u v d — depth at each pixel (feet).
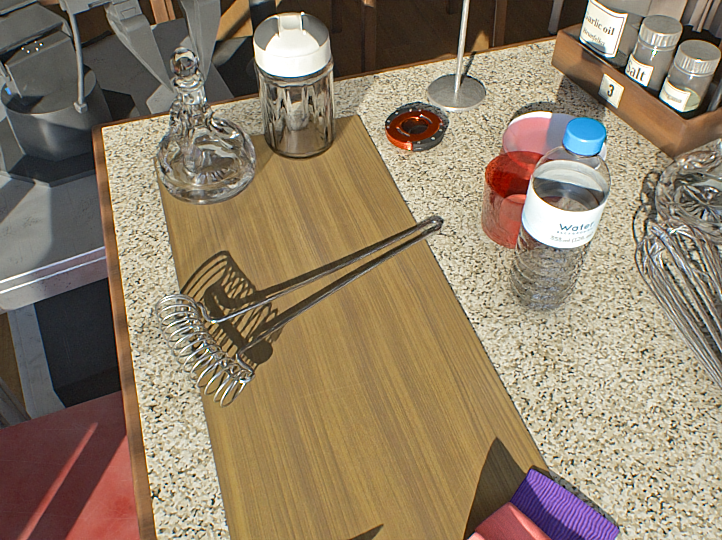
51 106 2.871
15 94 2.872
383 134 2.402
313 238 2.070
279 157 2.316
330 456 1.611
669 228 1.920
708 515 1.520
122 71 3.511
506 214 2.052
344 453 1.615
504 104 2.516
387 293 1.931
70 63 2.932
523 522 1.462
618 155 2.327
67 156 3.014
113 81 3.453
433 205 2.169
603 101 2.498
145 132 2.413
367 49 6.271
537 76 2.633
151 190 2.217
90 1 1.720
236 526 1.503
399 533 1.493
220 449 1.622
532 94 2.557
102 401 2.741
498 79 2.620
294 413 1.685
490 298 1.924
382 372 1.761
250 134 2.404
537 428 1.661
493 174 2.264
